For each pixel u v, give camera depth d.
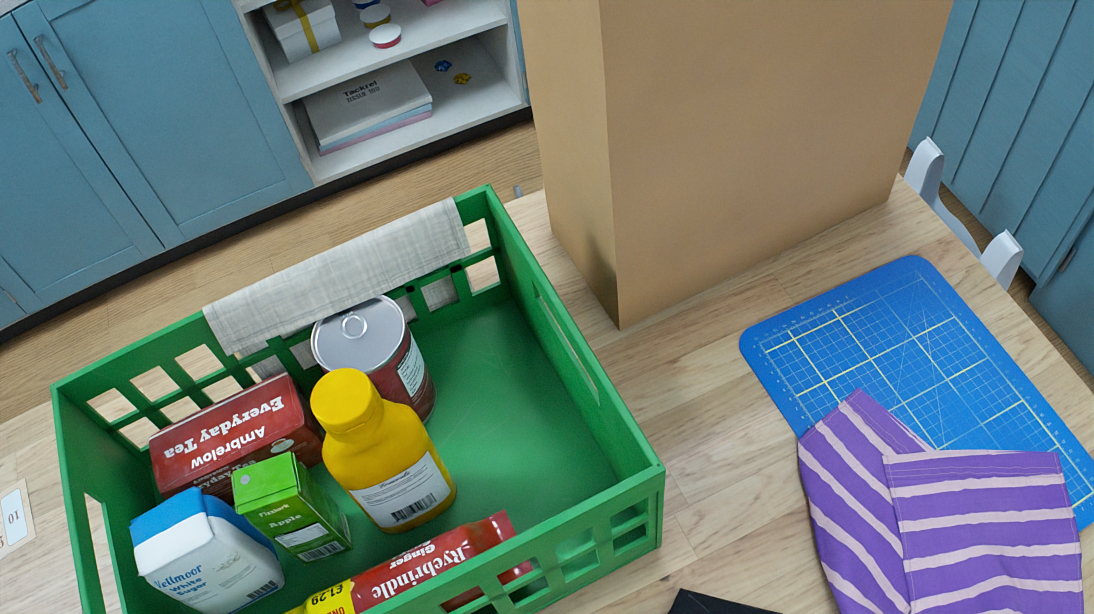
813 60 0.560
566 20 0.522
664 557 0.605
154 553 0.484
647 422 0.667
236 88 1.637
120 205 1.701
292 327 0.589
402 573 0.540
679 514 0.623
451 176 2.103
